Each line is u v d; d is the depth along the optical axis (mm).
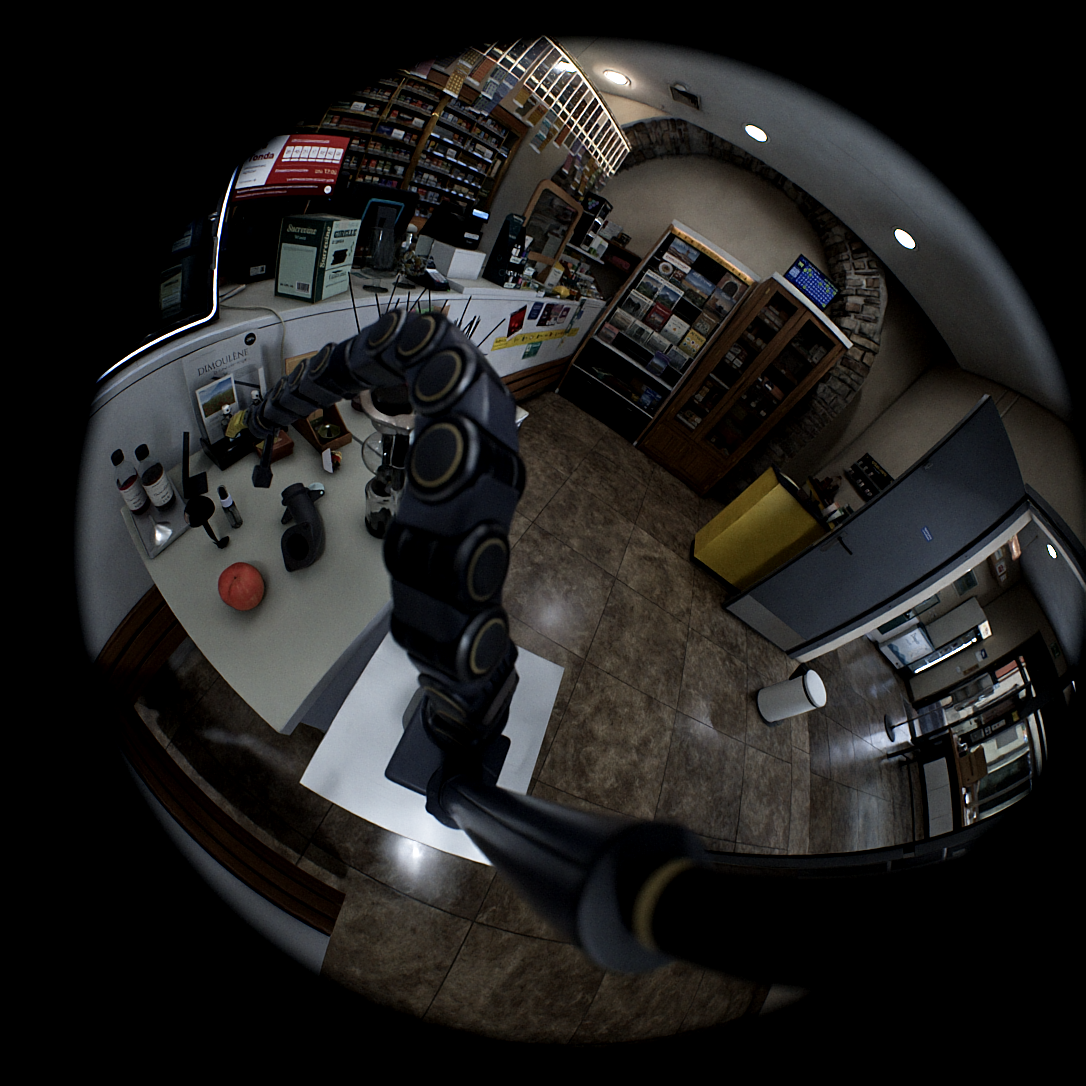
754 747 1673
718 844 1170
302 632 422
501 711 280
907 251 1083
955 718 4951
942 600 3557
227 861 215
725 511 2404
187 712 523
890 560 1591
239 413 286
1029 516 927
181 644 579
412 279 916
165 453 355
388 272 901
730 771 1488
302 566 453
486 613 187
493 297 1237
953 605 3497
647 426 3123
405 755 309
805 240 1942
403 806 379
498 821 127
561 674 675
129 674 313
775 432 2995
